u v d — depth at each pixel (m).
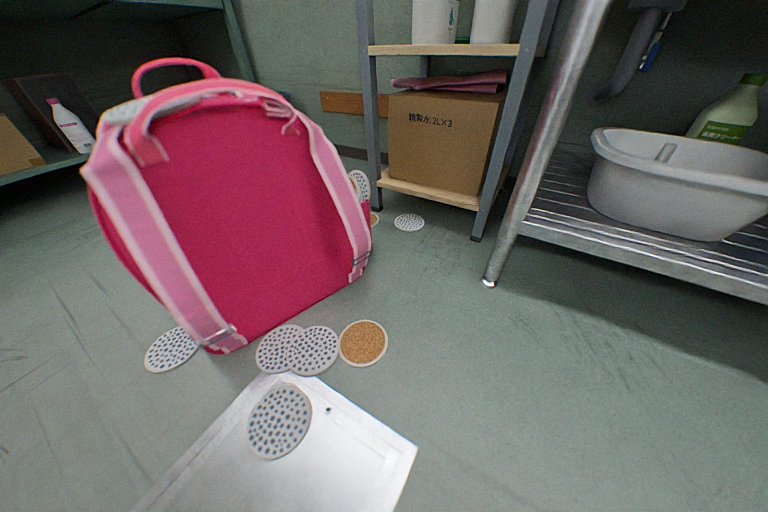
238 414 0.366
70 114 0.853
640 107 0.639
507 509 0.285
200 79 1.503
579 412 0.365
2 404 0.363
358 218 0.385
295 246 0.414
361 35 0.524
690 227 0.367
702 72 0.544
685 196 0.343
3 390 0.380
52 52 0.984
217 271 0.344
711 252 0.355
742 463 0.302
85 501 0.282
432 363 0.431
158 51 1.295
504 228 0.456
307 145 0.341
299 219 0.394
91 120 0.959
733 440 0.324
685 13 0.506
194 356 0.440
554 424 0.354
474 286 0.572
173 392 0.391
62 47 1.004
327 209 0.420
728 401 0.365
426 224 0.777
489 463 0.321
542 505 0.286
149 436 0.342
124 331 0.479
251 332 0.444
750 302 0.518
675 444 0.327
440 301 0.539
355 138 1.185
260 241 0.366
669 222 0.378
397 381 0.408
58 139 0.915
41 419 0.351
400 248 0.684
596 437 0.339
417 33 0.554
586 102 0.692
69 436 0.336
